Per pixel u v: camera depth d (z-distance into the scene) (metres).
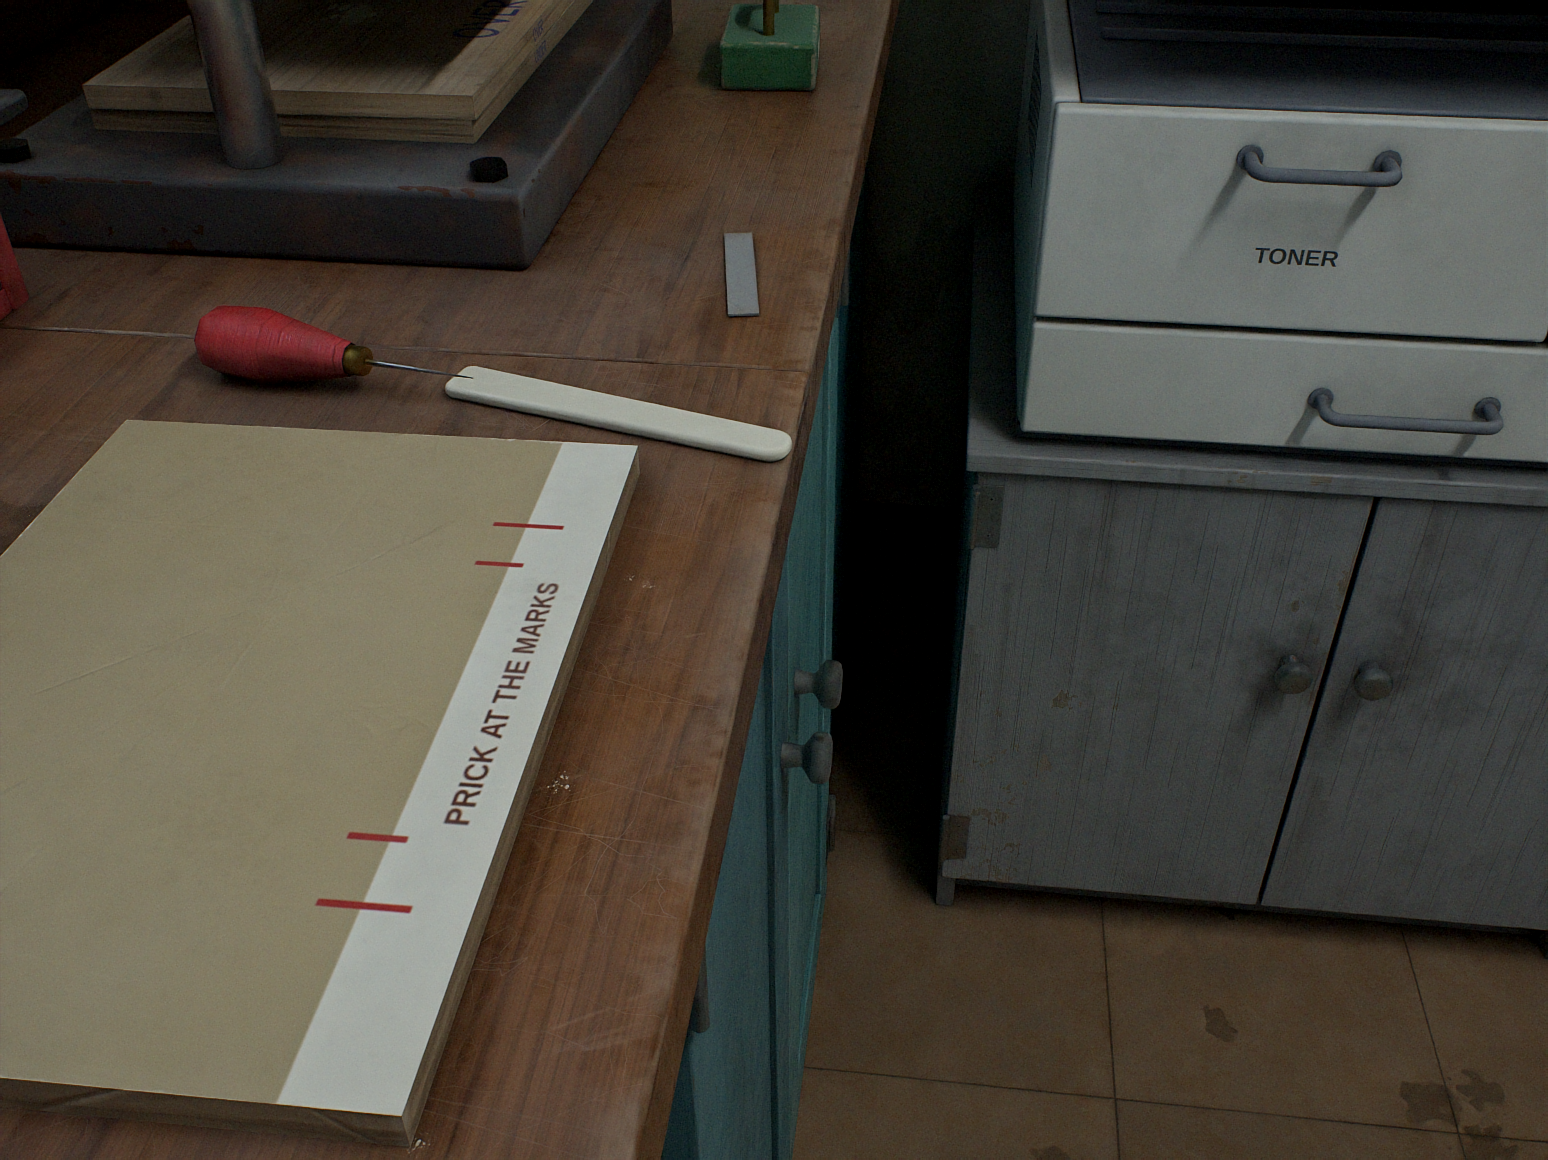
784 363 0.611
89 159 0.697
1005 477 1.138
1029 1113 1.284
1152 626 1.208
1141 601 1.194
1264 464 1.106
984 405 1.180
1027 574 1.191
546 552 0.480
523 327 0.639
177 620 0.451
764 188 0.768
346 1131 0.318
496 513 0.499
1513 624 1.162
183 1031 0.329
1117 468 1.112
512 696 0.422
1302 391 1.066
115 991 0.338
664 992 0.353
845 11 1.038
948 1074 1.317
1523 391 1.045
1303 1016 1.365
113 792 0.391
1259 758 1.280
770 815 0.817
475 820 0.382
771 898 0.859
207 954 0.347
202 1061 0.323
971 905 1.476
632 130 0.841
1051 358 1.075
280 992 0.338
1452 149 0.948
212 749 0.404
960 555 1.450
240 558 0.478
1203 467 1.104
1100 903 1.477
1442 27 1.105
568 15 0.863
